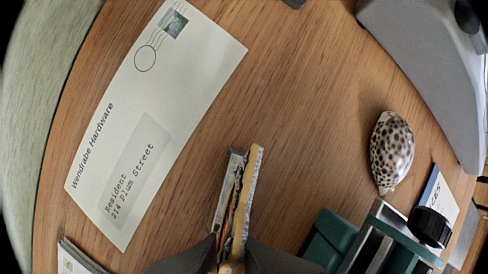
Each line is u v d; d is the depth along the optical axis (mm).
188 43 223
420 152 256
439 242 109
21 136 173
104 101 216
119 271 223
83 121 215
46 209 210
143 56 219
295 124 237
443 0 126
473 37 127
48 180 210
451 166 266
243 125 232
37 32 143
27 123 179
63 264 198
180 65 223
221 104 230
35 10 125
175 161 227
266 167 236
